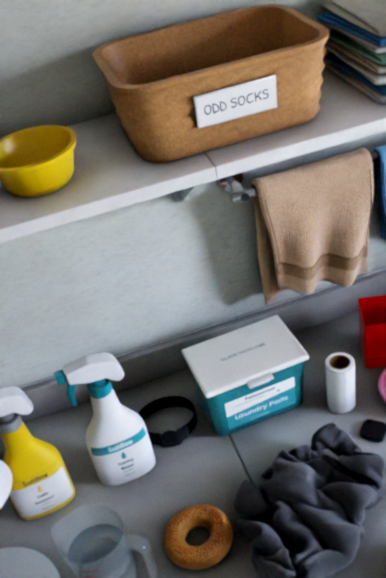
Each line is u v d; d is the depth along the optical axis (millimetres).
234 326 1317
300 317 1355
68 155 852
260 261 1204
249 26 982
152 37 953
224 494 1103
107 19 958
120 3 952
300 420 1198
